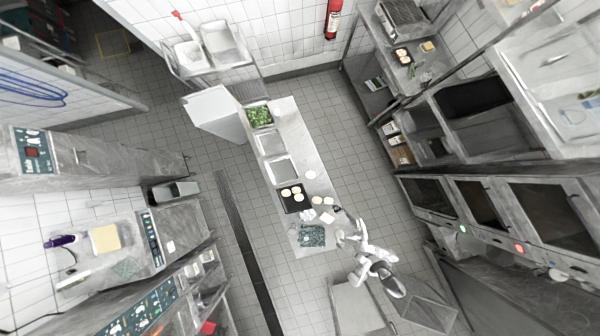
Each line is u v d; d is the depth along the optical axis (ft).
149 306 3.328
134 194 5.993
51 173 2.868
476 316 4.819
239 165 6.927
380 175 6.853
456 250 5.143
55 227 3.953
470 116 3.618
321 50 6.187
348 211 6.671
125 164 4.133
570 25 2.427
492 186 3.139
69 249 3.774
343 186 6.800
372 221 6.618
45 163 2.850
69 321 3.050
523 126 3.539
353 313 4.693
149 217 4.182
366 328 4.183
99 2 3.308
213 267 5.565
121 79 7.447
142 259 3.741
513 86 2.357
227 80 6.547
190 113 4.285
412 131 4.715
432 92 3.693
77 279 3.497
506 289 3.912
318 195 3.926
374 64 6.785
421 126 4.713
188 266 5.147
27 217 3.639
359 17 5.169
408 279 6.097
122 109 6.716
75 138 3.393
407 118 4.722
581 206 2.166
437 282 6.321
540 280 3.925
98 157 3.639
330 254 6.464
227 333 5.540
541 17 2.742
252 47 5.293
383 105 6.556
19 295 3.190
